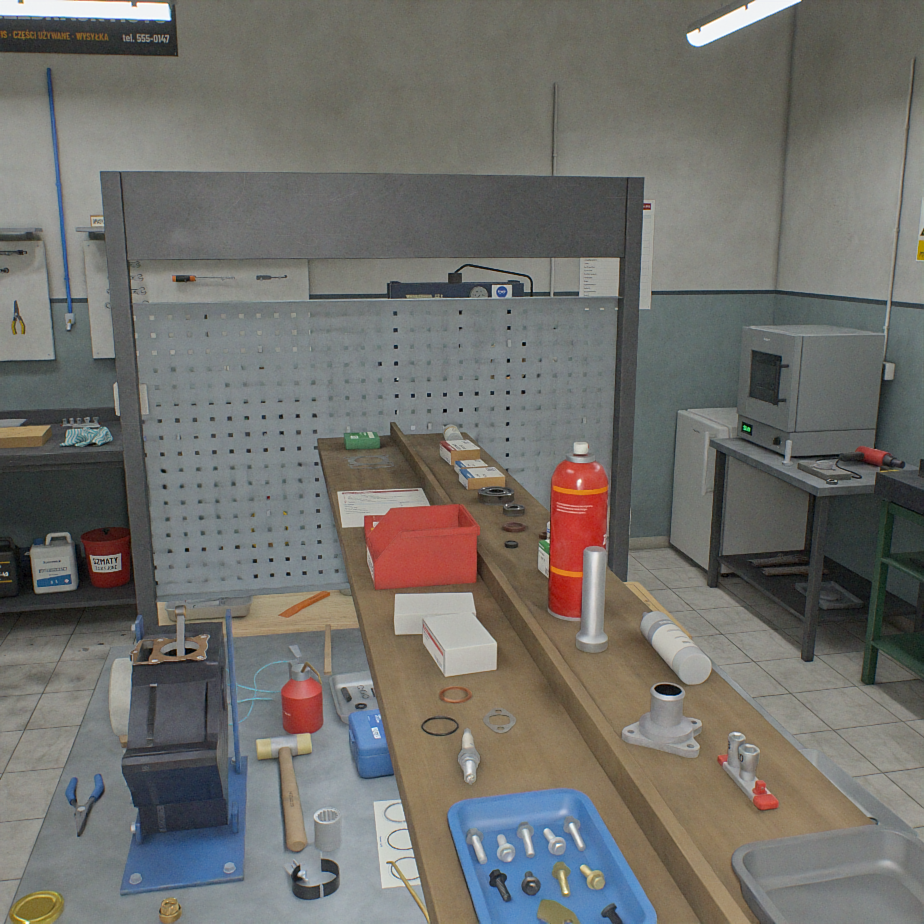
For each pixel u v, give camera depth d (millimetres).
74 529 4843
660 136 4972
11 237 4460
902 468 4047
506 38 4699
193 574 2143
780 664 4003
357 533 1381
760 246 5230
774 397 4249
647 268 5125
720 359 5341
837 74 4619
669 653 925
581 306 2178
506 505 1489
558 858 642
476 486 1624
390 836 1406
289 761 1571
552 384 2208
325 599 2351
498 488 1568
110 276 1918
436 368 2144
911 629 4269
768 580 4500
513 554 1287
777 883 613
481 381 2172
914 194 4111
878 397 4313
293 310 2050
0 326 4510
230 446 2092
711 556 4868
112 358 4683
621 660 959
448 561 1166
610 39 4802
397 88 4652
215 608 2211
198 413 2061
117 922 1223
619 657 966
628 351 2181
